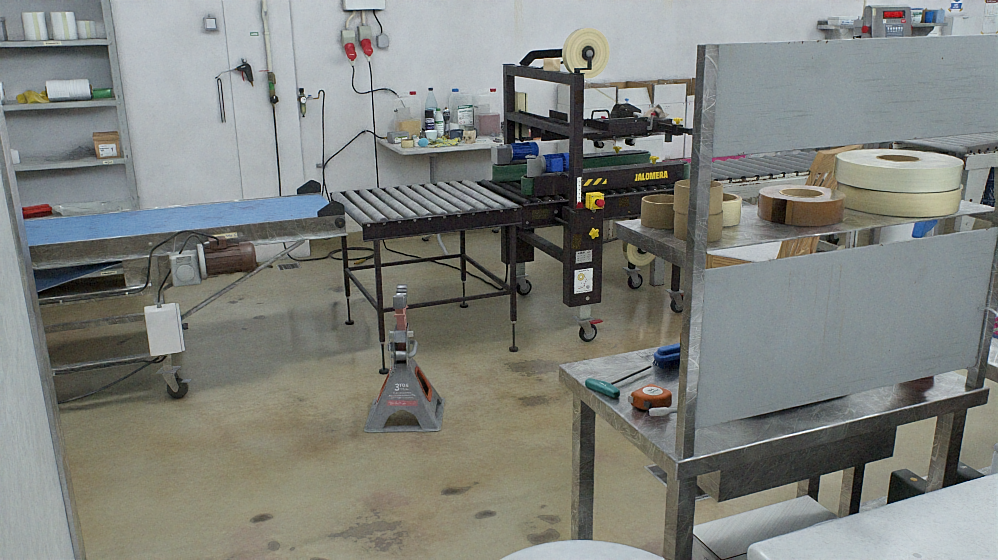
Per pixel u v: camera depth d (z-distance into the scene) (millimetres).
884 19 5425
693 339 1467
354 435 3445
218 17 5338
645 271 5515
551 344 4344
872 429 1696
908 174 1628
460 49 6136
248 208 4057
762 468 1723
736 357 1524
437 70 6115
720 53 1340
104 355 4288
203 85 5414
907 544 1299
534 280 5366
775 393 1585
